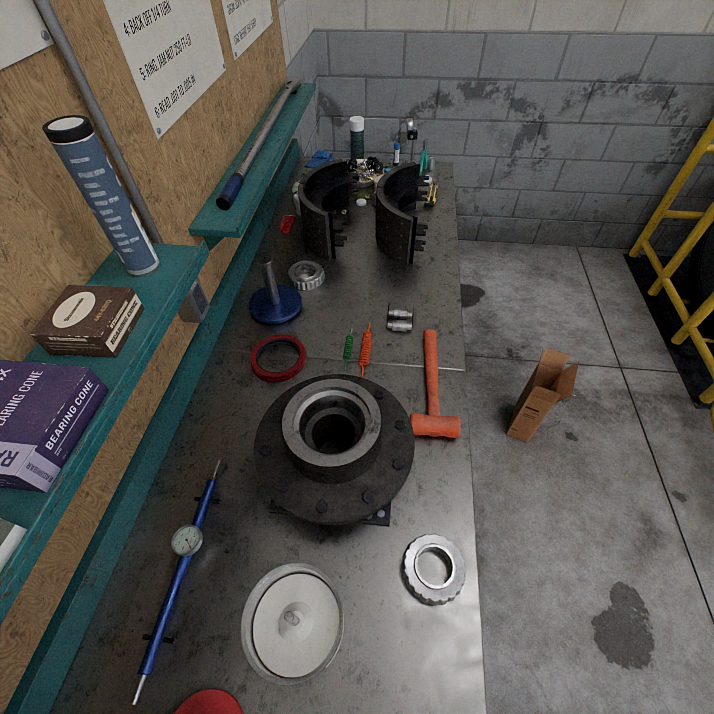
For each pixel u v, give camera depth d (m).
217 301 1.160
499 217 2.777
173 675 0.690
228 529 0.839
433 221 1.536
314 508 0.746
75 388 0.476
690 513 1.707
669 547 1.625
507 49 2.049
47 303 0.604
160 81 0.825
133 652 0.711
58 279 0.620
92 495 0.730
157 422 0.912
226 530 0.838
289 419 0.774
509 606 1.507
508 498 1.760
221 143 1.118
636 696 1.340
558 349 2.284
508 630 1.460
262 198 1.510
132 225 0.618
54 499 0.436
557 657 1.409
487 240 2.927
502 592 1.536
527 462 1.863
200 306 0.966
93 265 0.688
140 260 0.656
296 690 0.675
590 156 2.400
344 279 1.333
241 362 1.119
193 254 0.716
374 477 0.778
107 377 0.547
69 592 0.701
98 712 0.661
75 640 0.706
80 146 0.516
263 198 1.510
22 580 0.405
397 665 0.693
